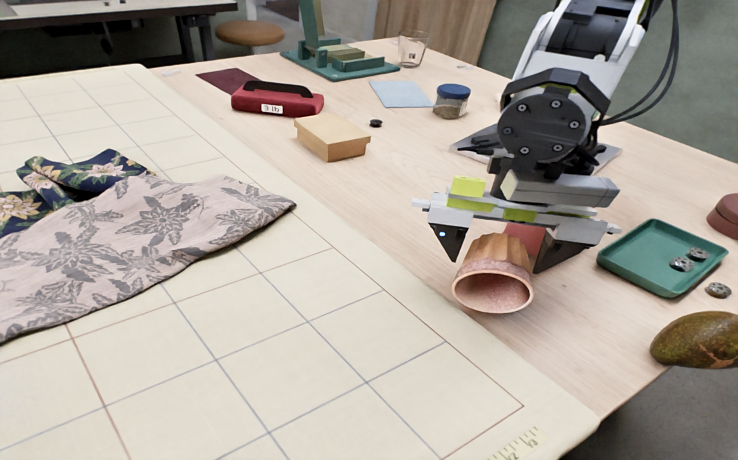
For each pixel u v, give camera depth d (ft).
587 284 2.068
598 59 1.370
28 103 3.004
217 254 1.986
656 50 7.141
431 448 1.378
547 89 1.203
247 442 1.358
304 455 1.339
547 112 1.218
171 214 2.030
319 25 3.740
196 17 6.696
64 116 2.892
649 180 2.828
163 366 1.540
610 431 4.321
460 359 1.636
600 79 1.290
